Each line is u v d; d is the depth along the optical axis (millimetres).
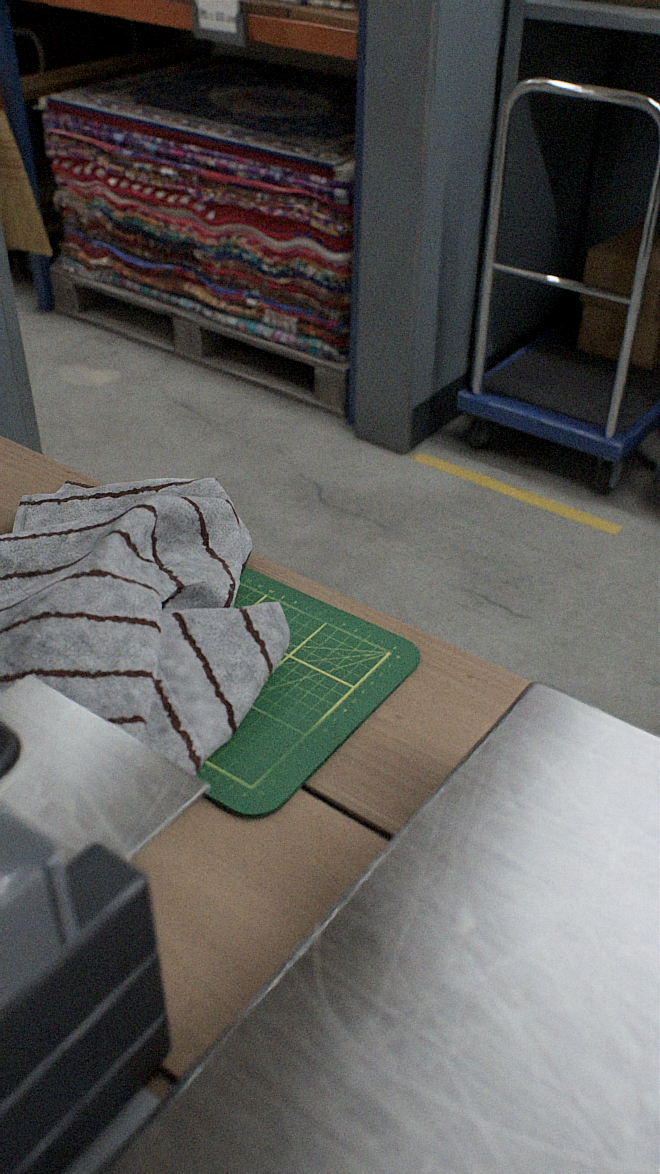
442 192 2299
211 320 2901
